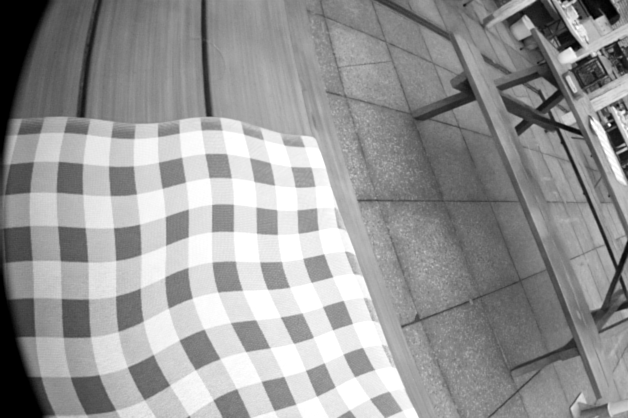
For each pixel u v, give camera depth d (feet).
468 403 5.495
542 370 7.615
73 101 0.709
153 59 0.993
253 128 1.297
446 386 5.292
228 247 1.062
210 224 1.035
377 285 2.957
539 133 14.103
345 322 1.314
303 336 1.165
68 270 0.609
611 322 12.466
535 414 6.762
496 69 13.163
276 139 1.374
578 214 14.022
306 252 1.300
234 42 1.336
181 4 1.139
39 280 0.526
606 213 18.086
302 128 1.515
